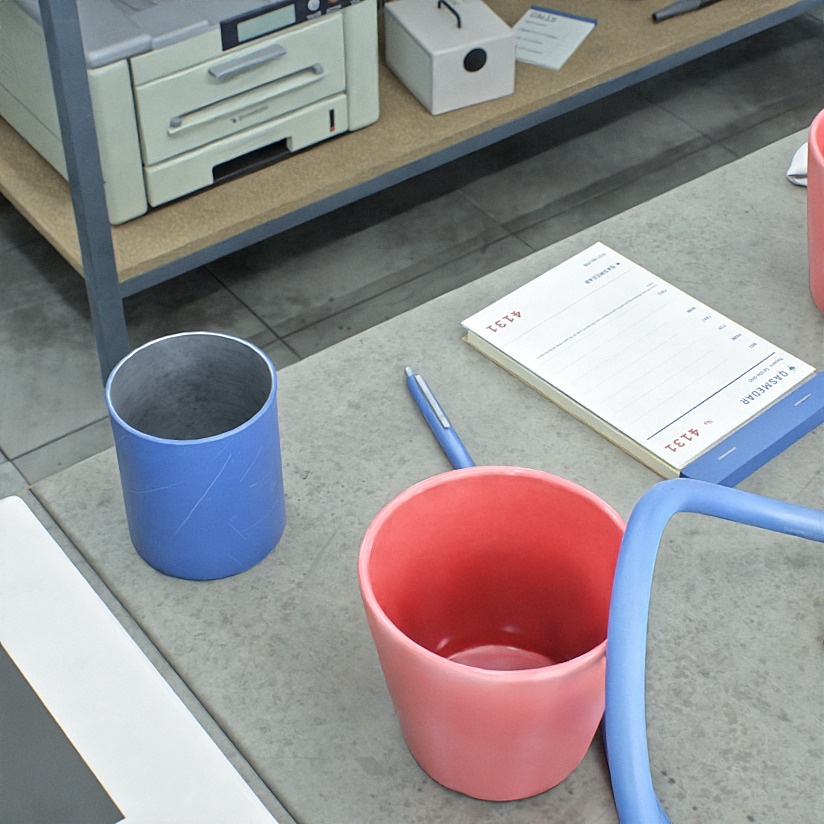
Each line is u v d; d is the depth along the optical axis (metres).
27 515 0.545
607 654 0.607
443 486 0.682
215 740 0.706
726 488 0.723
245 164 2.278
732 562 0.777
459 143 2.373
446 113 2.394
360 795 0.685
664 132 2.717
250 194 2.253
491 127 2.394
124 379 0.759
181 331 2.360
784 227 0.967
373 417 0.852
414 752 0.686
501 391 0.866
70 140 1.984
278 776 0.692
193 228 2.198
